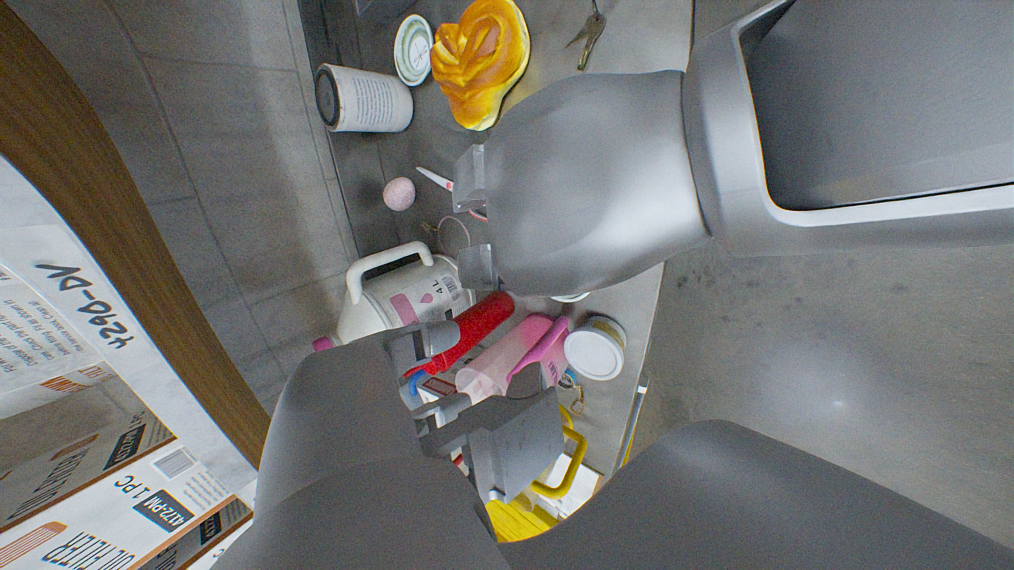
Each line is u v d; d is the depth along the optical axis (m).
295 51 0.396
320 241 0.501
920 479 0.690
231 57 0.334
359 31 0.435
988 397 0.570
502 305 0.414
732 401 1.035
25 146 0.121
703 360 1.068
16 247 0.111
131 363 0.147
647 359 1.247
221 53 0.323
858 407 0.730
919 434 0.658
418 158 0.459
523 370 0.130
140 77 0.270
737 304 0.915
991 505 0.636
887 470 0.729
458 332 0.187
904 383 0.642
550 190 0.083
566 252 0.081
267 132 0.395
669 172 0.057
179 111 0.305
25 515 0.148
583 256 0.077
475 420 0.083
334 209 0.510
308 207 0.472
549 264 0.088
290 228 0.454
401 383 0.696
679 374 1.163
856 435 0.754
